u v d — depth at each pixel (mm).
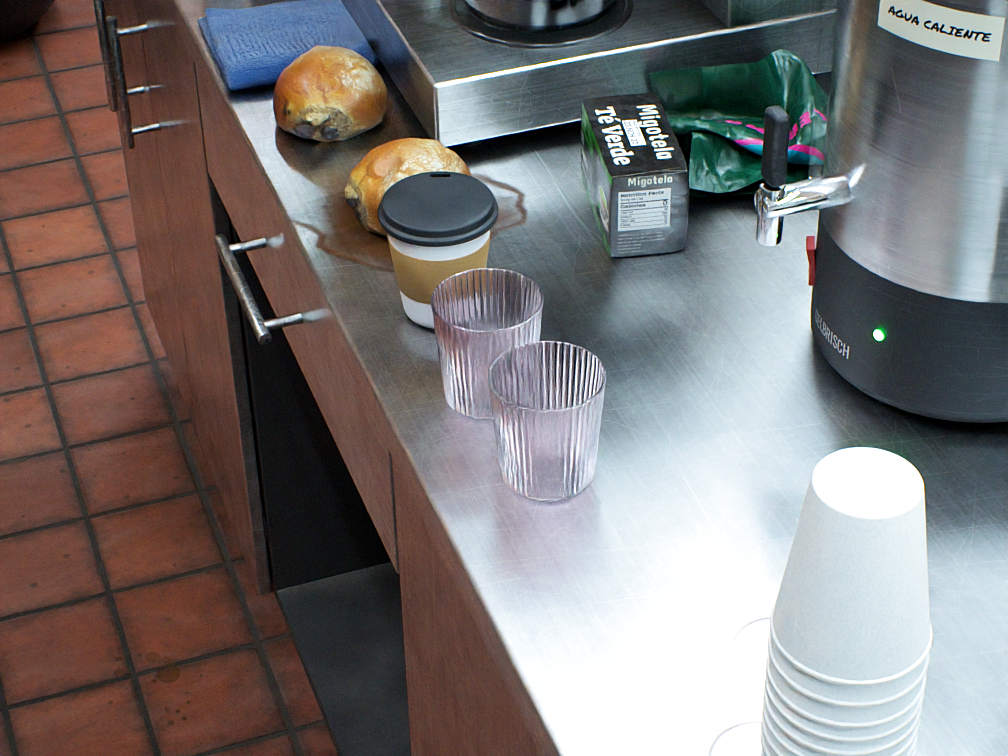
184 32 2003
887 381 1458
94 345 3112
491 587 1336
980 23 1270
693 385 1506
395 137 1800
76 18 3977
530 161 1764
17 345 3115
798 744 1182
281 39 1926
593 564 1352
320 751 2445
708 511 1393
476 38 1785
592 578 1342
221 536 2761
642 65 1780
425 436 1463
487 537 1376
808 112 1724
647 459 1439
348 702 2332
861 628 1116
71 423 2960
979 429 1459
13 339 3128
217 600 2658
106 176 3505
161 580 2693
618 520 1387
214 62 1915
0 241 3349
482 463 1438
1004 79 1288
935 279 1389
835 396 1493
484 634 1338
